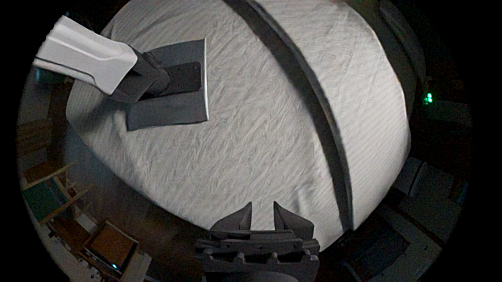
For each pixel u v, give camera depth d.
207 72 0.267
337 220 0.448
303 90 0.298
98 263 0.462
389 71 0.262
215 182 0.334
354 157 0.326
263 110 0.302
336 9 0.200
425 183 1.124
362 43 0.237
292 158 0.339
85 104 0.228
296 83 0.292
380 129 0.317
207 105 0.280
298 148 0.334
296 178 0.357
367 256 0.860
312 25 0.221
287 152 0.333
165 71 0.221
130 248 0.864
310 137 0.330
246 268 0.055
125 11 0.156
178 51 0.235
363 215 0.429
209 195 0.342
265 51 0.266
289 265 0.053
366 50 0.244
